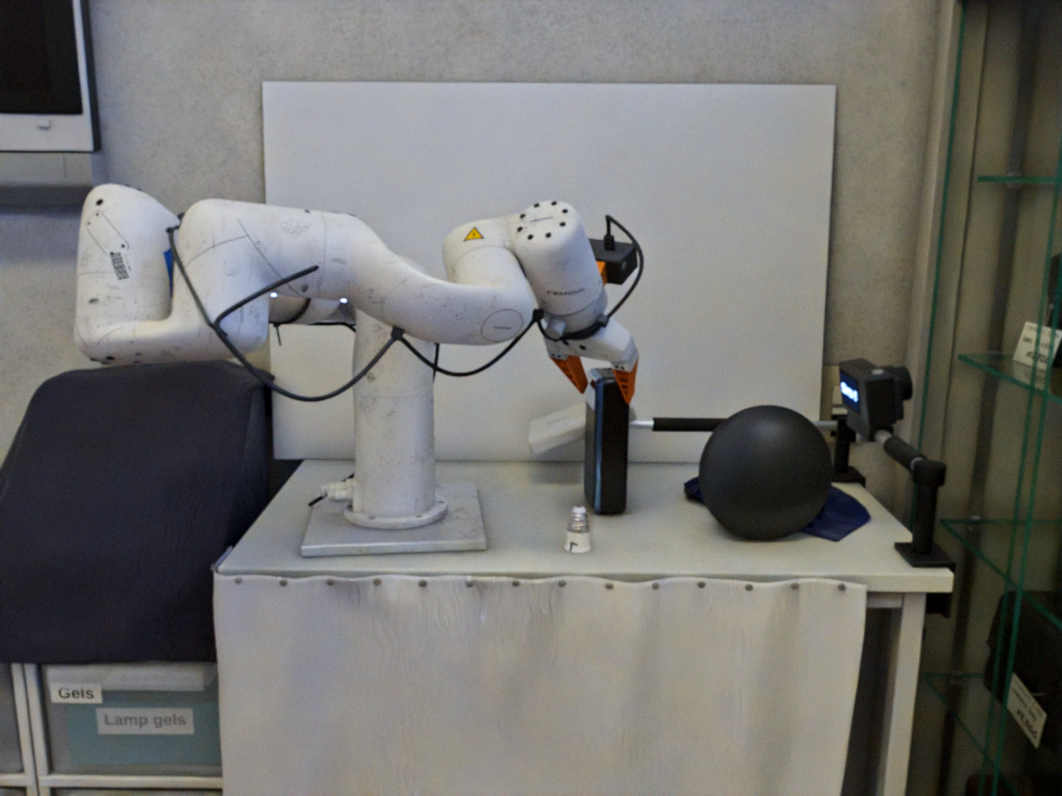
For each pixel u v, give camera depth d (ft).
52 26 4.116
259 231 2.860
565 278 3.230
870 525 3.883
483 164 4.505
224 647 3.478
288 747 3.503
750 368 4.632
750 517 3.638
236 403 4.307
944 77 4.311
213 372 4.405
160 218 3.059
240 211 2.869
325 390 4.662
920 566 3.461
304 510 4.010
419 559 3.513
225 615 3.441
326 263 2.942
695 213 4.530
